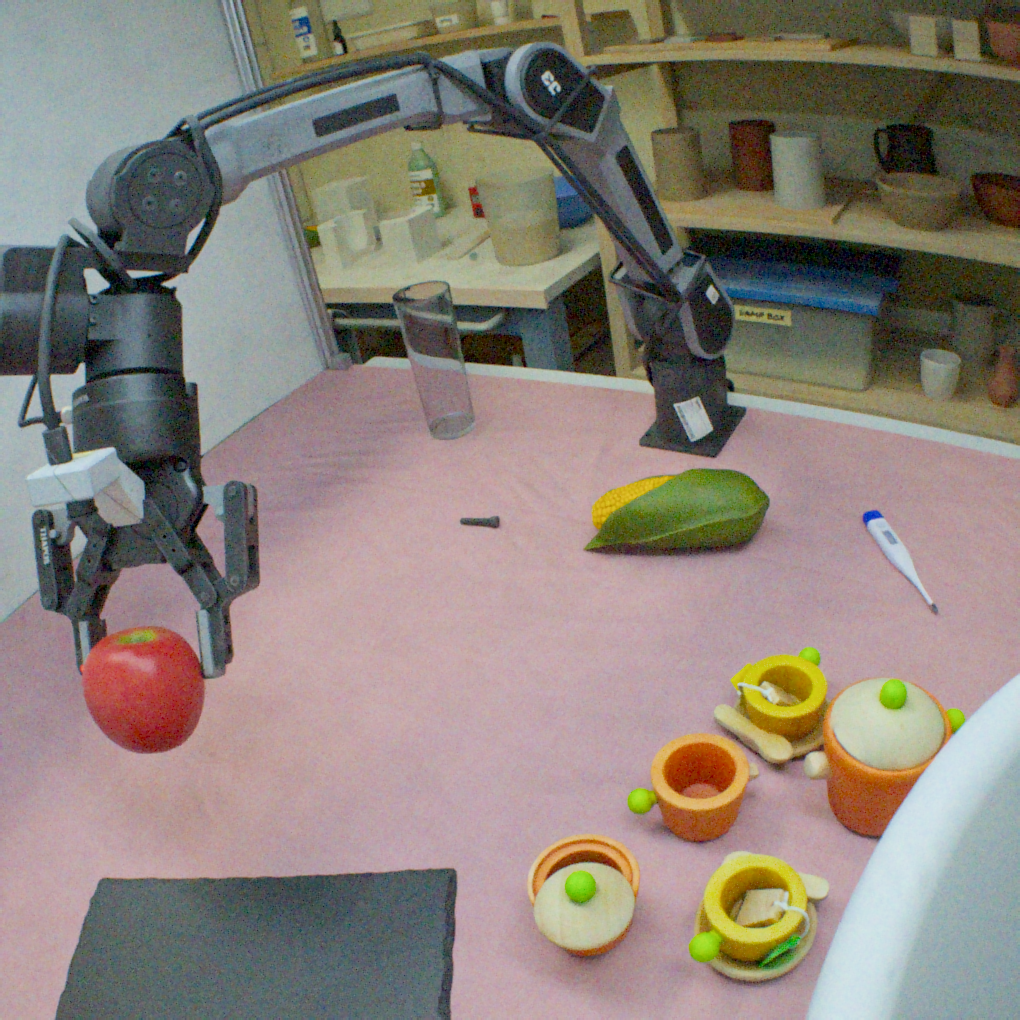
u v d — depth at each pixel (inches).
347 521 31.97
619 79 67.01
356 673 25.40
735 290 59.06
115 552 17.84
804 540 26.12
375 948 17.98
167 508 17.69
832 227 50.94
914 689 16.64
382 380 41.54
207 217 16.88
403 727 23.36
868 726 16.27
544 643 24.85
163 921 19.36
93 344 16.78
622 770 20.81
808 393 60.50
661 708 22.09
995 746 6.33
